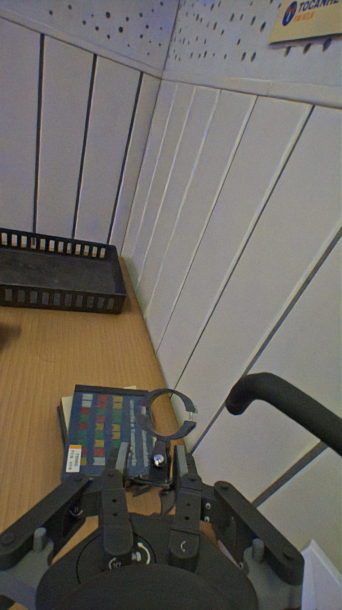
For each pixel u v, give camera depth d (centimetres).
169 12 67.7
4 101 69.6
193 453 48.2
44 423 45.5
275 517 31.3
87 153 81.1
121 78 72.8
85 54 68.2
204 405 45.9
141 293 78.9
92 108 75.0
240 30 43.8
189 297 53.0
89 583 8.7
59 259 83.9
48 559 12.6
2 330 57.8
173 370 57.3
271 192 35.8
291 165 32.4
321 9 29.8
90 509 16.4
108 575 8.7
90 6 63.8
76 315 67.5
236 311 39.9
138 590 8.1
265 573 12.4
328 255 28.0
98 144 80.4
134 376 58.0
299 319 30.1
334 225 27.1
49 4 62.0
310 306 29.0
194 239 52.7
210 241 47.4
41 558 12.4
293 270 31.2
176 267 59.1
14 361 52.9
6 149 75.6
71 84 70.9
